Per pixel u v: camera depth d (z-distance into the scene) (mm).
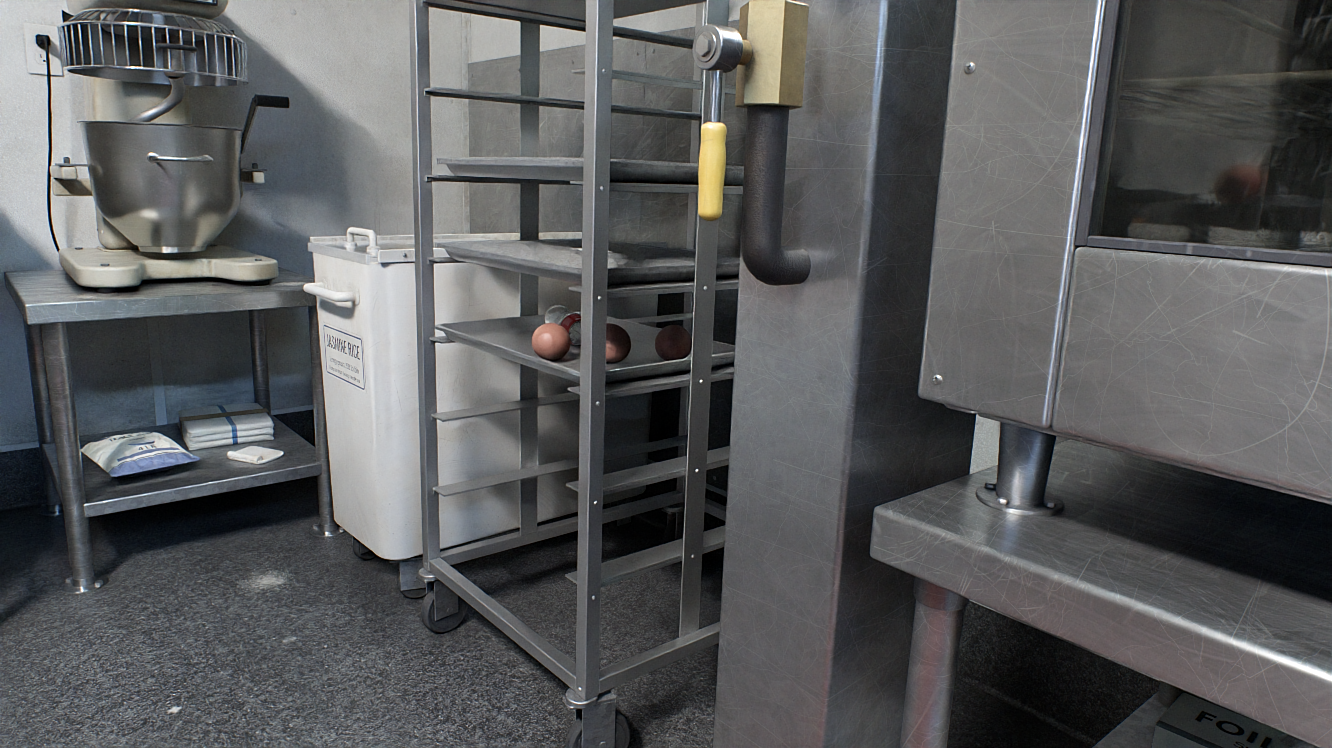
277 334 2520
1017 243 588
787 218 737
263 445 2174
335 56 2476
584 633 1220
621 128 2170
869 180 670
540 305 1826
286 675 1509
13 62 2017
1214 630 508
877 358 717
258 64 2353
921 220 720
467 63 2730
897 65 662
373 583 1858
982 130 598
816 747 780
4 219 2063
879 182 675
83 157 2140
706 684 1530
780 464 776
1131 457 840
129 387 2301
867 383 714
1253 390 489
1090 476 779
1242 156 931
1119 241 539
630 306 1992
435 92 1452
